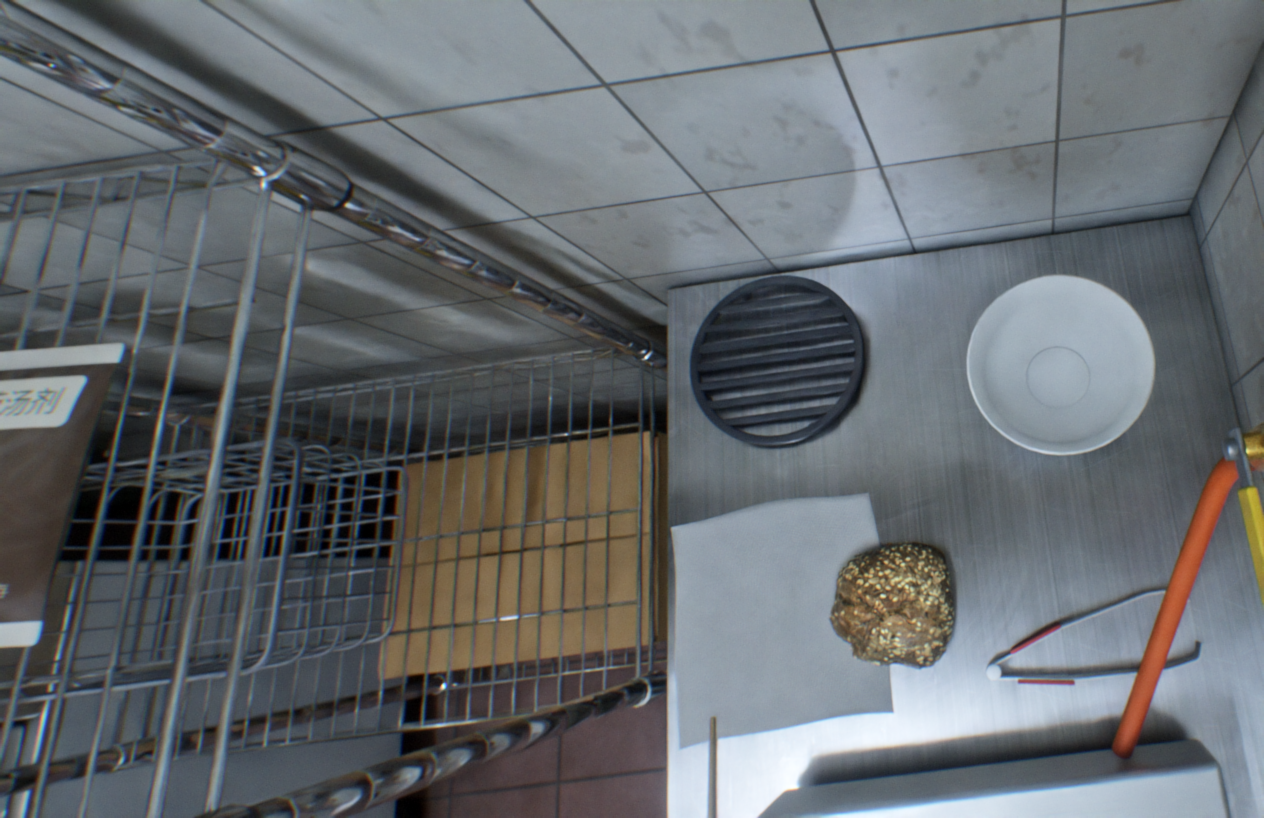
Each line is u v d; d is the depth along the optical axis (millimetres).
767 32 450
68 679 378
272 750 1060
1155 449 713
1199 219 755
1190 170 693
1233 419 716
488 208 602
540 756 1335
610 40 440
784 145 569
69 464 392
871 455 729
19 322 689
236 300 434
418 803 1325
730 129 540
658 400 1256
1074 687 658
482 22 414
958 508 709
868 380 751
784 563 704
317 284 692
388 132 495
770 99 513
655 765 1319
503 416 1229
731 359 767
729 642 687
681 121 524
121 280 639
